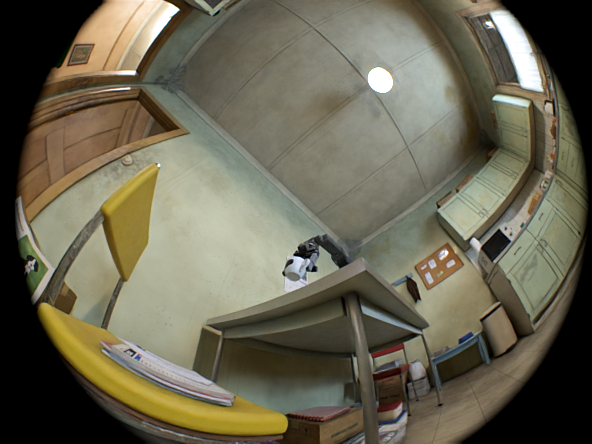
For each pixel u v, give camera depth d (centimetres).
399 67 140.7
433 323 117.4
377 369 118.8
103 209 12.9
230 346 59.9
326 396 64.0
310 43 133.7
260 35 124.4
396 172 225.4
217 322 50.7
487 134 154.1
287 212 212.3
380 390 78.8
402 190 241.6
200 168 127.5
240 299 86.8
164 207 79.6
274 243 151.4
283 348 69.4
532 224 43.0
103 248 35.2
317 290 32.7
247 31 118.8
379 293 35.1
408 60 131.7
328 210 262.3
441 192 224.4
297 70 155.1
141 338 29.2
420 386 57.8
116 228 17.3
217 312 69.5
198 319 58.5
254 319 44.7
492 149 137.6
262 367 61.4
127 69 100.7
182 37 85.3
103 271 30.6
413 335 79.9
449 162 209.0
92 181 37.8
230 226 120.1
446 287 134.7
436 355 75.3
